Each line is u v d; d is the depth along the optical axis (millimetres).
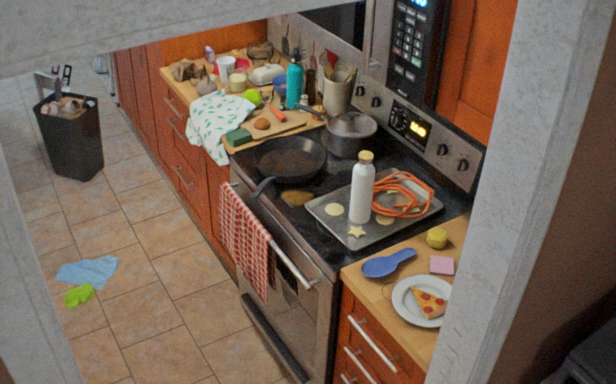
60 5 412
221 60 2801
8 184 483
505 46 1358
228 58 2806
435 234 1892
